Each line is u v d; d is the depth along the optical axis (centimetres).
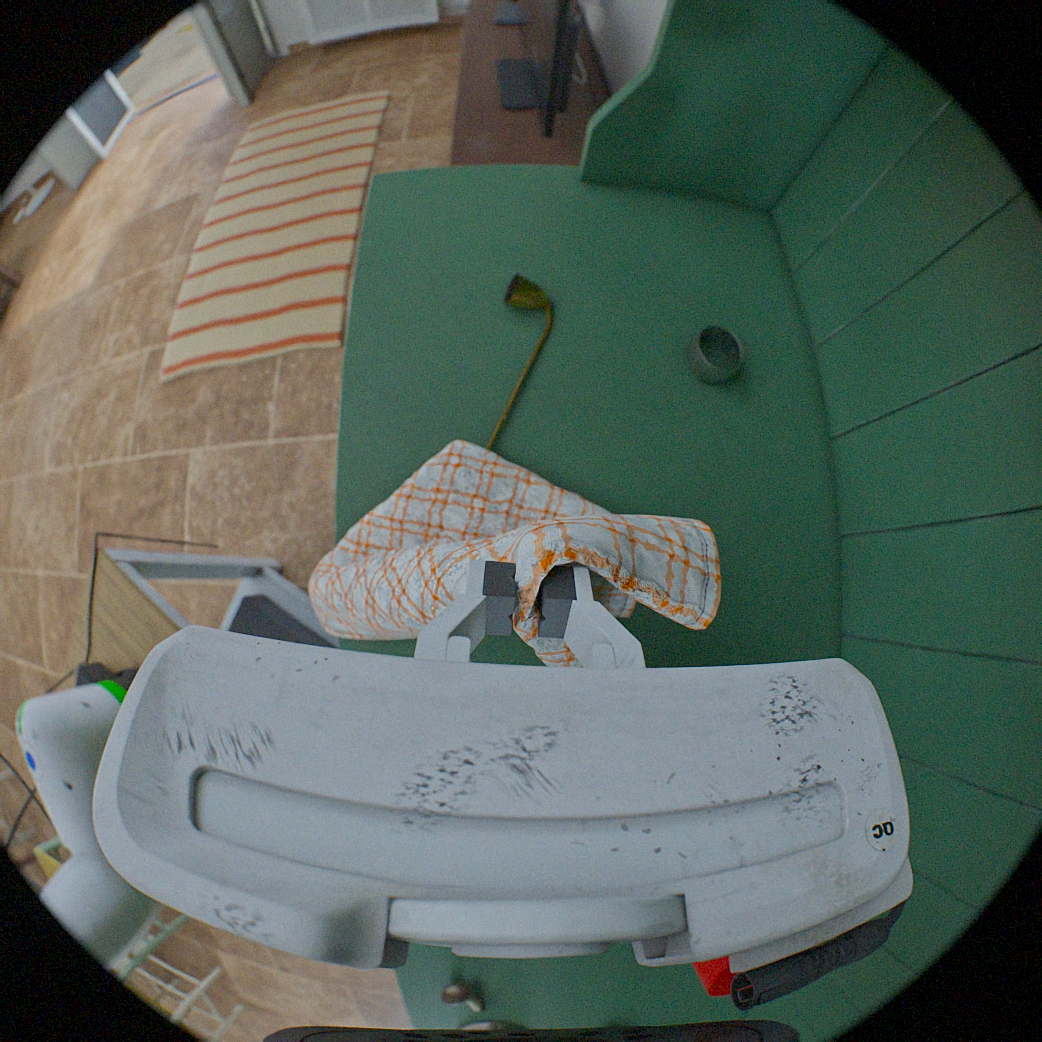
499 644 36.0
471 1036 5.6
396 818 7.7
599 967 32.7
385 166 136.3
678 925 5.7
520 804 8.0
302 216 132.7
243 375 127.0
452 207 39.7
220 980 100.9
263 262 130.5
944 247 18.7
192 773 7.2
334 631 35.0
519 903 5.4
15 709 109.5
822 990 21.3
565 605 14.0
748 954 5.9
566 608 14.1
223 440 124.9
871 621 32.4
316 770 8.0
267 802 7.4
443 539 34.2
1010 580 17.1
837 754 8.7
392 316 38.3
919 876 18.1
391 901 6.2
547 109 72.8
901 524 28.9
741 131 29.8
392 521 33.8
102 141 132.5
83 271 130.3
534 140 88.0
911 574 27.6
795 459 38.3
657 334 38.9
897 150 18.8
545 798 8.1
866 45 13.4
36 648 114.0
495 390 37.9
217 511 122.8
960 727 19.7
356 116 139.0
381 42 147.8
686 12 17.2
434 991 31.7
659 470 37.7
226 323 128.0
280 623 96.7
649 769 8.7
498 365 38.1
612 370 38.4
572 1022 31.5
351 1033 5.1
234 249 131.0
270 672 9.7
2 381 123.9
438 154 137.4
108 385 125.4
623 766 8.8
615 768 8.7
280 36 130.7
